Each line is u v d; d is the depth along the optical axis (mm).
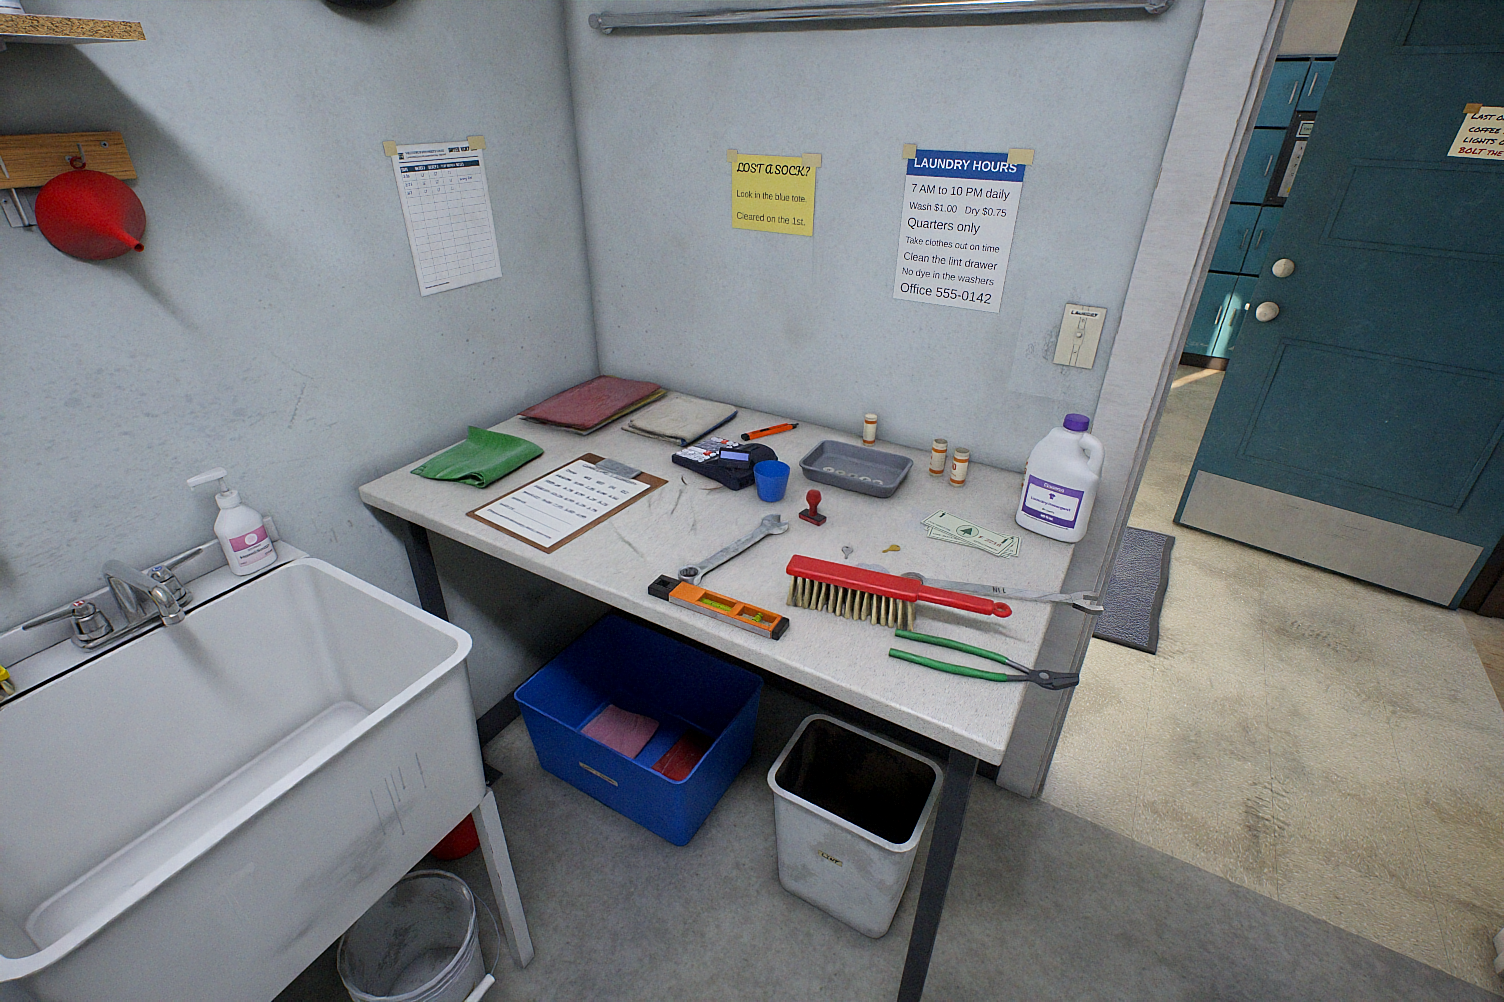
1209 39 1060
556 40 1596
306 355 1301
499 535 1277
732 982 1469
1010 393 1446
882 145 1369
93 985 743
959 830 1035
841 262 1510
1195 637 2408
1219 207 1147
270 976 940
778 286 1610
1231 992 1459
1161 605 2548
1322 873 1683
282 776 1254
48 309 985
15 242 940
